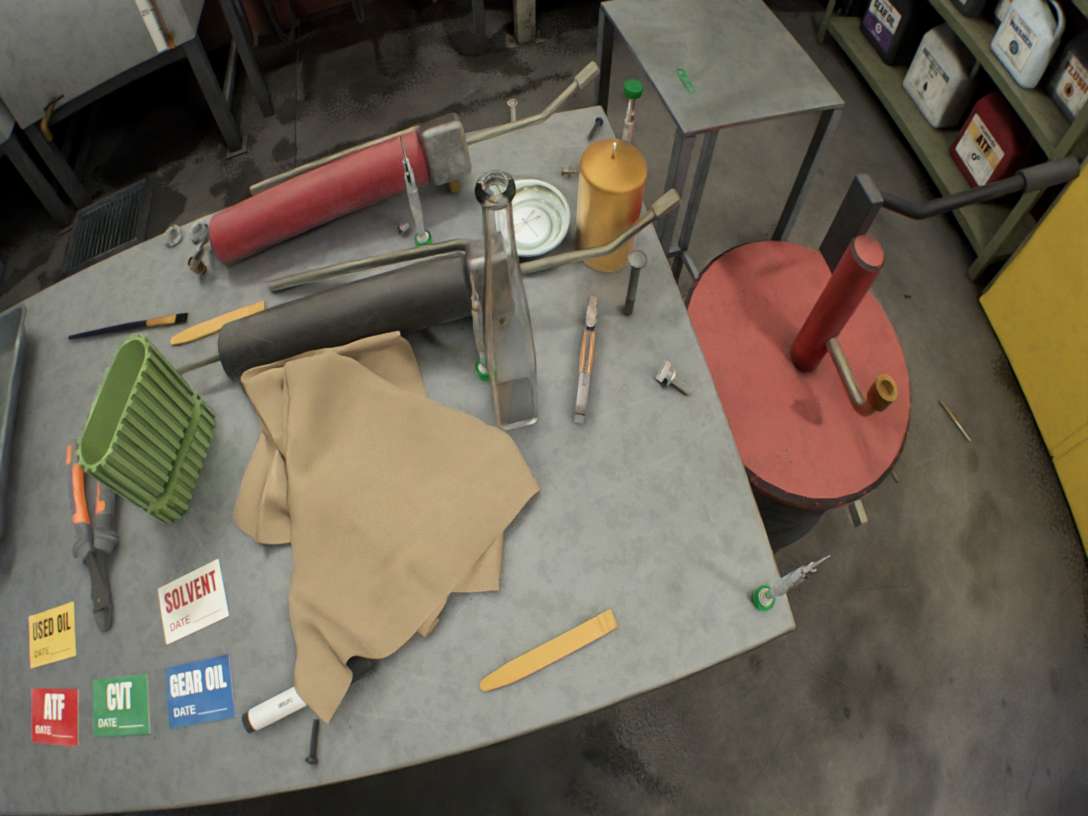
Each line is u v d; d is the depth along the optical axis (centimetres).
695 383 56.9
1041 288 139.6
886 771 117.8
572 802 118.3
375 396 54.6
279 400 53.5
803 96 76.3
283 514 51.0
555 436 54.8
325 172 59.3
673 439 54.7
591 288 61.0
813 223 179.3
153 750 43.0
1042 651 125.7
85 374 57.5
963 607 132.0
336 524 50.1
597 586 49.7
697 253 173.2
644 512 52.1
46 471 52.9
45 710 43.1
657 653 47.5
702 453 54.2
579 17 220.7
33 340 59.6
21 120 140.0
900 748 119.7
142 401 43.3
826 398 77.2
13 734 41.7
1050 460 147.5
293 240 63.9
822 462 73.6
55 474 52.8
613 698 46.1
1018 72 131.8
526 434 54.9
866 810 114.7
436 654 47.4
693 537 51.2
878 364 79.3
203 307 60.6
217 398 56.3
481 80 204.0
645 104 199.1
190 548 50.3
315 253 63.1
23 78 129.7
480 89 202.0
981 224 167.8
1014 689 122.6
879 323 82.1
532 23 204.8
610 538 51.2
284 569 49.8
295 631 45.9
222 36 218.2
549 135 69.8
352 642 44.8
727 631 48.1
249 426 55.1
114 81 150.2
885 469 73.2
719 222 178.2
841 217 62.4
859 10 227.5
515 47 211.3
